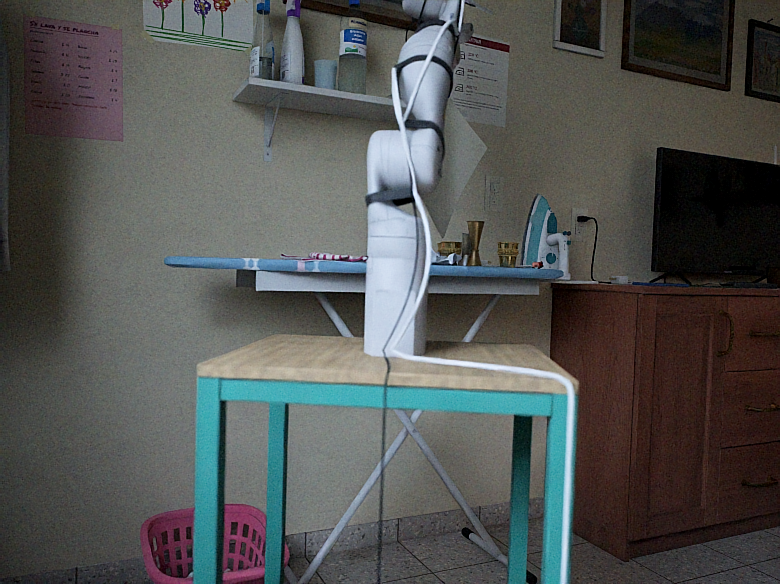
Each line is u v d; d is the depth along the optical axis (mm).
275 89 1603
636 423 1875
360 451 1941
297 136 1813
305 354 918
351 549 1933
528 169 2156
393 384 781
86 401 1614
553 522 771
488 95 2075
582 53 2213
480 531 1847
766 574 1859
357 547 1945
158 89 1652
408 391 781
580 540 2053
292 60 1653
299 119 1813
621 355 1929
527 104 2142
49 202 1559
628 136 2337
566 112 2212
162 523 1641
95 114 1592
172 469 1711
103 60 1594
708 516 2022
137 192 1642
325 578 1749
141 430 1673
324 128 1846
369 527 1959
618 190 2329
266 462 1819
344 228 1886
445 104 1009
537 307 2198
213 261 1428
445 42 1056
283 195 1804
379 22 1888
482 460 2131
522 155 2143
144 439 1677
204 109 1703
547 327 2221
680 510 1975
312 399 791
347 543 1931
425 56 1016
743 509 2091
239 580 1339
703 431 2005
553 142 2195
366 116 1858
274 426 1151
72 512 1613
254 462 1804
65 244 1578
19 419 1554
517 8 2107
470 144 1703
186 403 1718
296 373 790
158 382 1685
